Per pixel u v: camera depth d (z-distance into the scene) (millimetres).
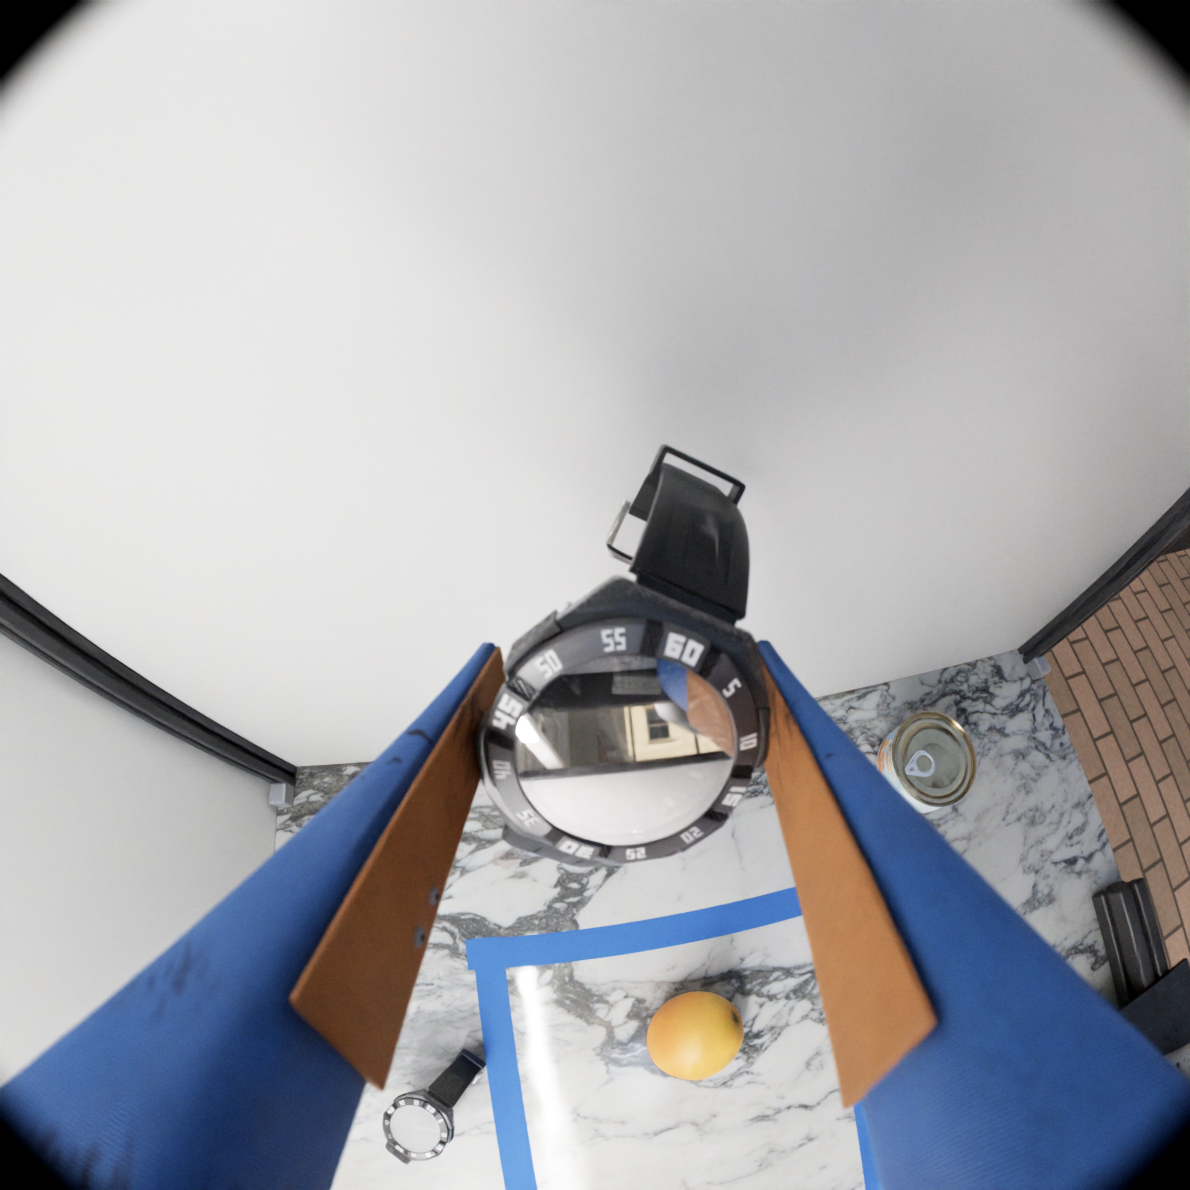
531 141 91
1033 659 442
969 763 373
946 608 337
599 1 66
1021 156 89
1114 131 75
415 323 127
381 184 93
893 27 67
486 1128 270
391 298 119
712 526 93
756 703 81
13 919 136
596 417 166
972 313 137
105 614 204
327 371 133
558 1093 287
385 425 154
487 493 188
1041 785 385
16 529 144
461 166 94
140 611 207
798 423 177
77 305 90
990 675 452
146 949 215
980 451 198
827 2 64
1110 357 150
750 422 175
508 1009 324
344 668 284
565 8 66
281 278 106
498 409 157
